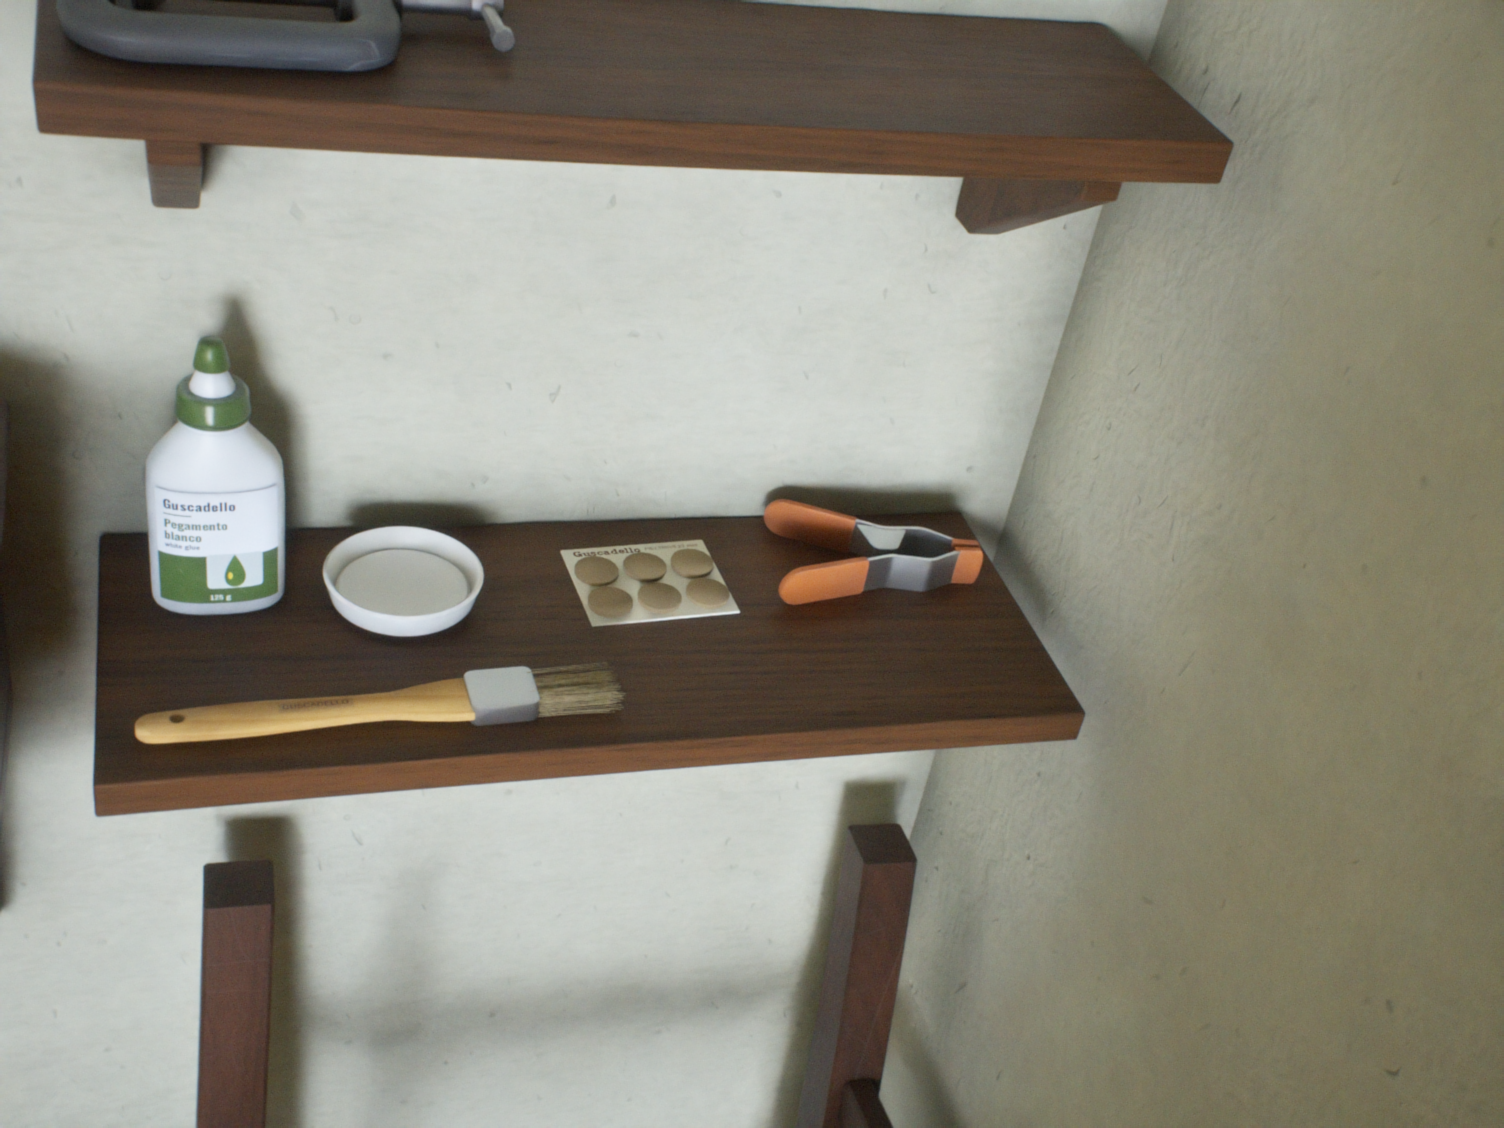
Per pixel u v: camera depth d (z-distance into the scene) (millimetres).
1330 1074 714
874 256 835
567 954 1095
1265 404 733
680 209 791
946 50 729
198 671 749
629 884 1070
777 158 643
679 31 696
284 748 720
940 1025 1084
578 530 876
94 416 777
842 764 1056
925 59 717
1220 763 775
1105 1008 885
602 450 862
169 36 577
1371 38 665
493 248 778
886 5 758
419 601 799
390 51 611
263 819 953
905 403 896
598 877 1058
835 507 927
